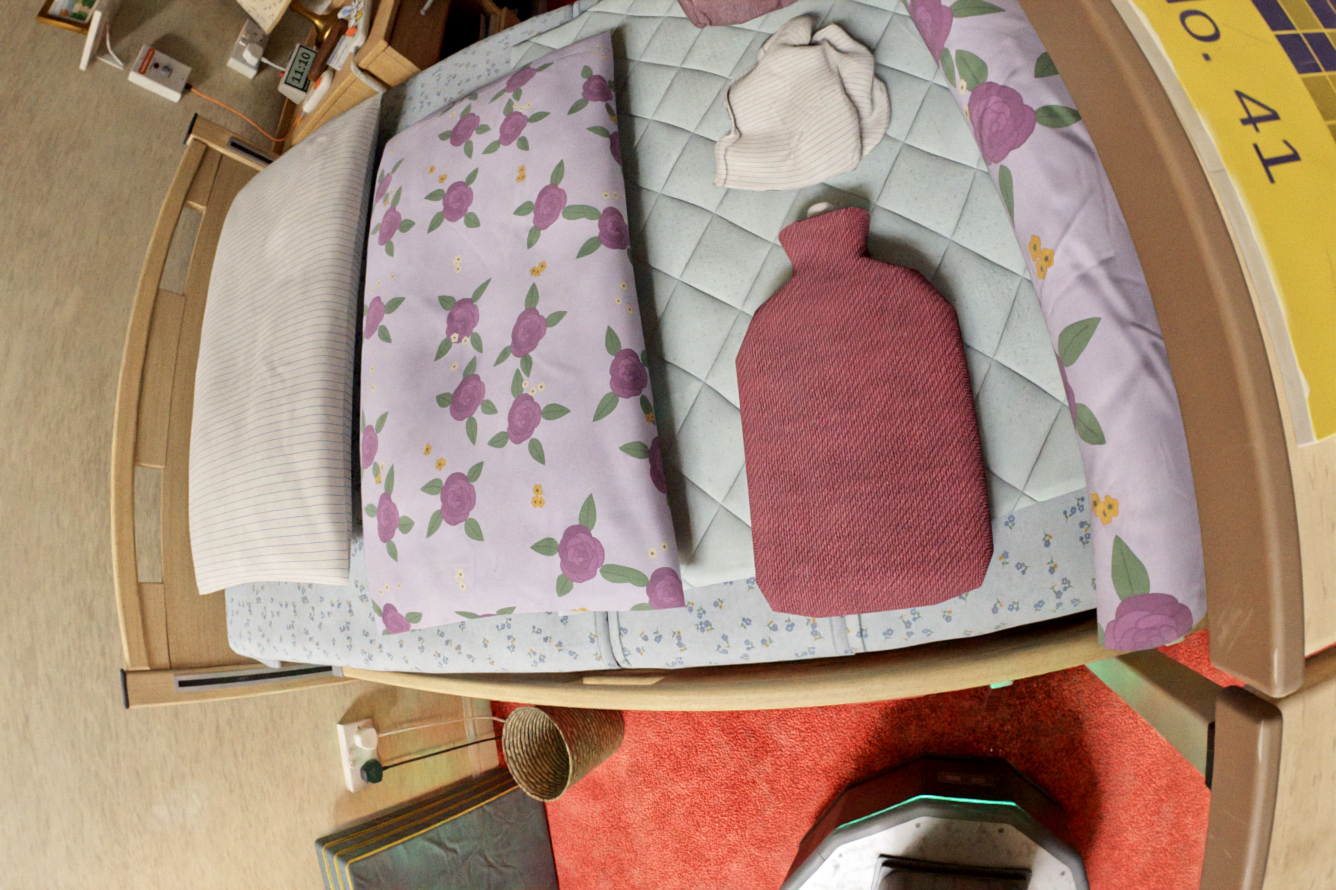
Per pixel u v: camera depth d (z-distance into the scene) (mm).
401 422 511
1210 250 67
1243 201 66
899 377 378
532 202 524
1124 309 259
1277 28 55
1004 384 382
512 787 1173
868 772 922
